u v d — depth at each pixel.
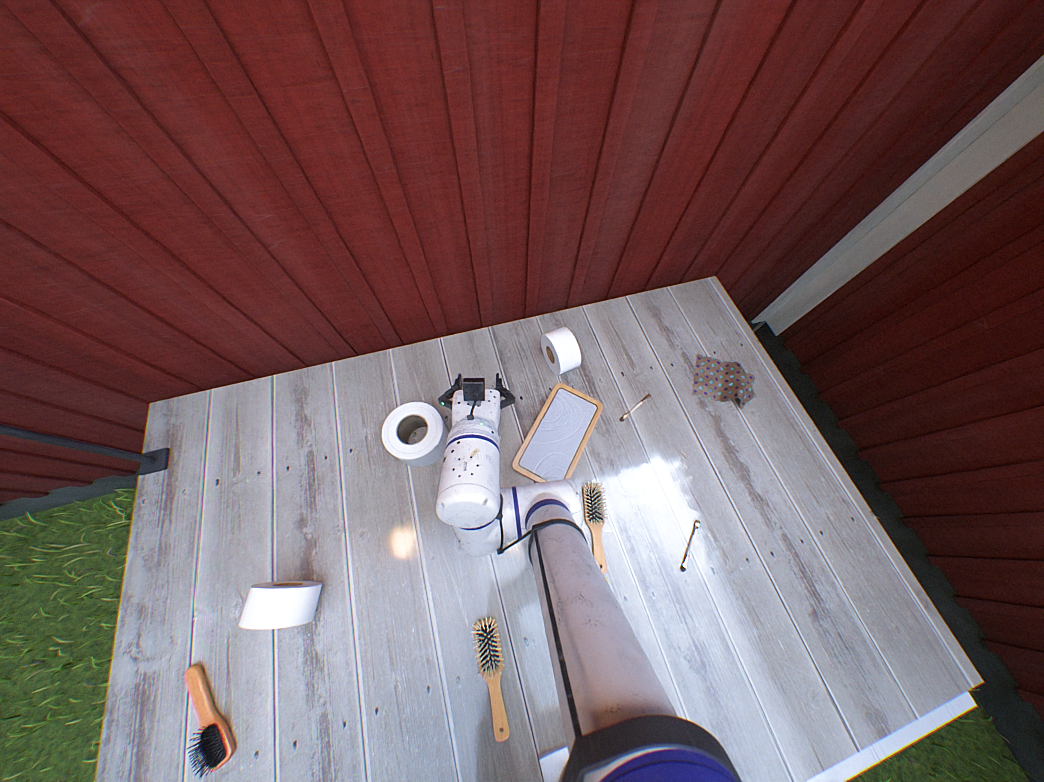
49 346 0.790
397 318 1.057
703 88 0.683
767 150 0.873
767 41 0.651
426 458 0.853
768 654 0.781
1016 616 1.245
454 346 1.073
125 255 0.661
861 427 1.614
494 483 0.535
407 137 0.622
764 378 1.087
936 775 1.284
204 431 0.920
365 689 0.716
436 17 0.485
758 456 0.978
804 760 0.706
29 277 0.645
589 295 1.248
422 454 0.823
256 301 0.848
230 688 0.704
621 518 0.887
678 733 0.196
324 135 0.583
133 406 1.045
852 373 1.594
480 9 0.500
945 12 0.697
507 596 0.800
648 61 0.624
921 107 0.904
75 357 0.839
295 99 0.530
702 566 0.850
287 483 0.877
